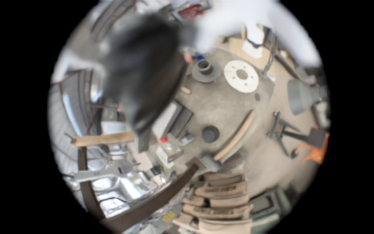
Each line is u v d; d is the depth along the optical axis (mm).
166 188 132
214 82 312
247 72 218
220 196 252
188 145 361
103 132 2241
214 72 258
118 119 3436
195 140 344
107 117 2515
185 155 366
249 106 229
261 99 192
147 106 54
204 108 332
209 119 318
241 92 248
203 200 255
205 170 300
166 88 64
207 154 269
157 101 63
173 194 113
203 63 265
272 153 392
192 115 354
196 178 706
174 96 87
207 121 322
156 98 59
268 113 583
